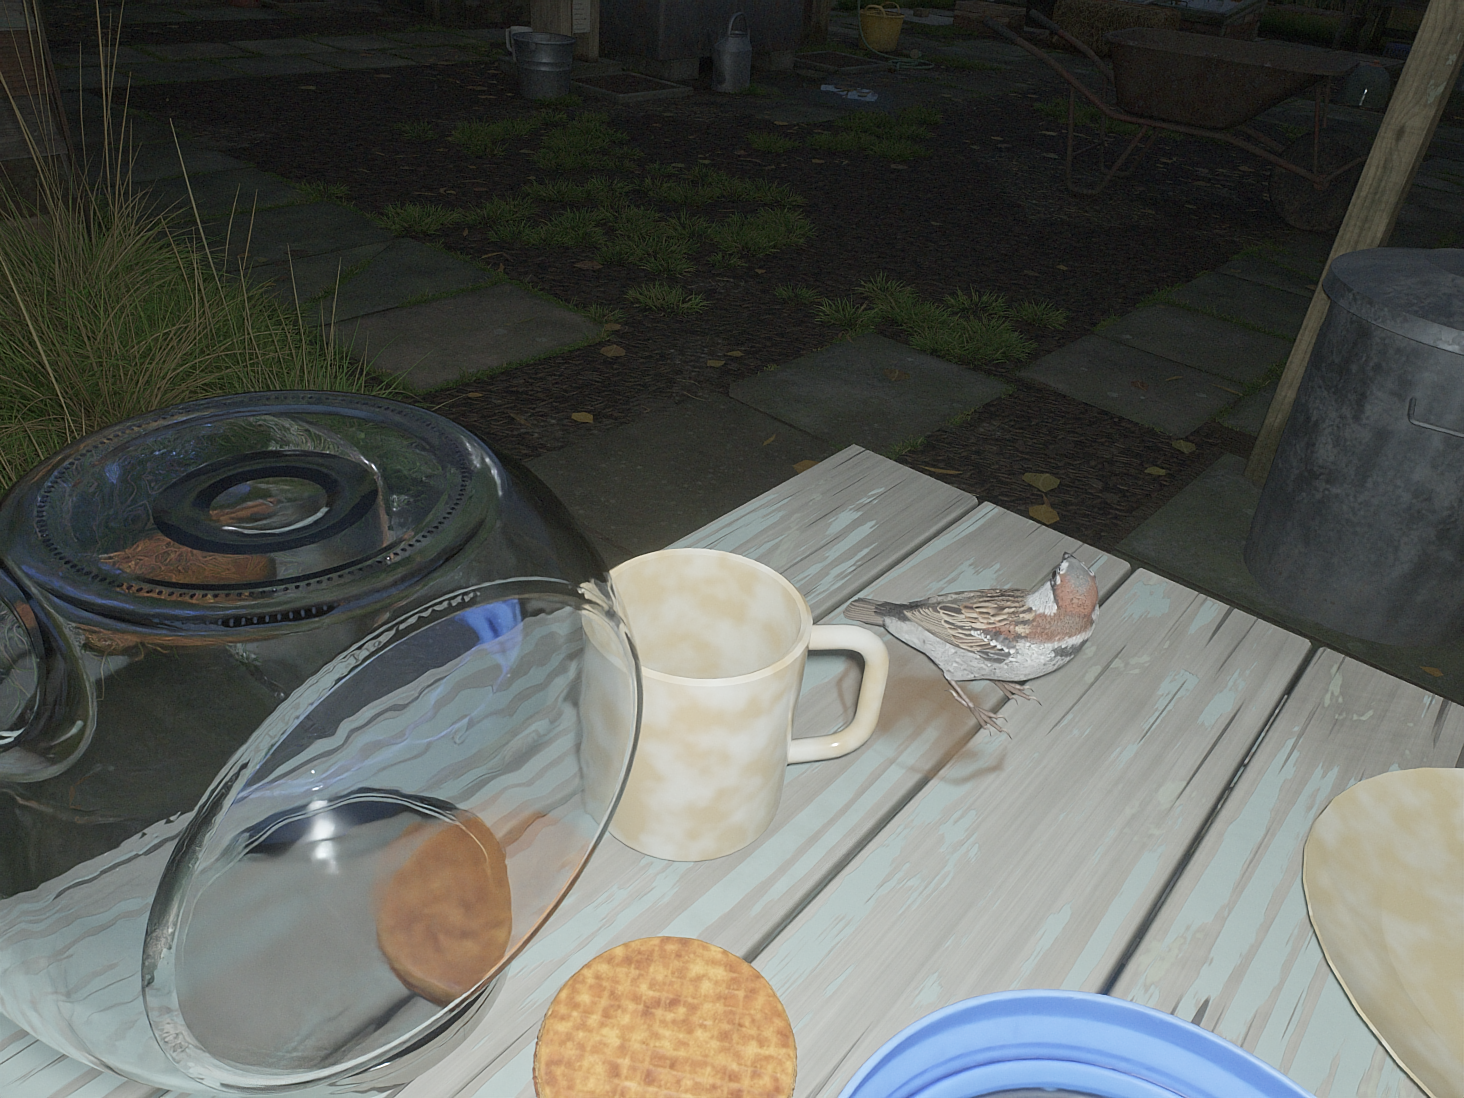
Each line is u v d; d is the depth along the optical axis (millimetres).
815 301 2982
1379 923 393
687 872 395
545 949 363
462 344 2523
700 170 4124
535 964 358
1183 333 3006
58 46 5122
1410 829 432
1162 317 3107
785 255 3302
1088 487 2179
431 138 4198
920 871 405
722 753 364
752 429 2270
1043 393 2568
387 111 4533
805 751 421
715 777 371
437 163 3889
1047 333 2920
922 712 481
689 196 3795
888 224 3703
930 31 8457
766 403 2386
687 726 355
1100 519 2071
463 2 6780
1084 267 3466
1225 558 1982
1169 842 428
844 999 356
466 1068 326
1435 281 1590
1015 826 428
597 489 2006
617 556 1818
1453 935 395
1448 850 428
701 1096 315
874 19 7189
